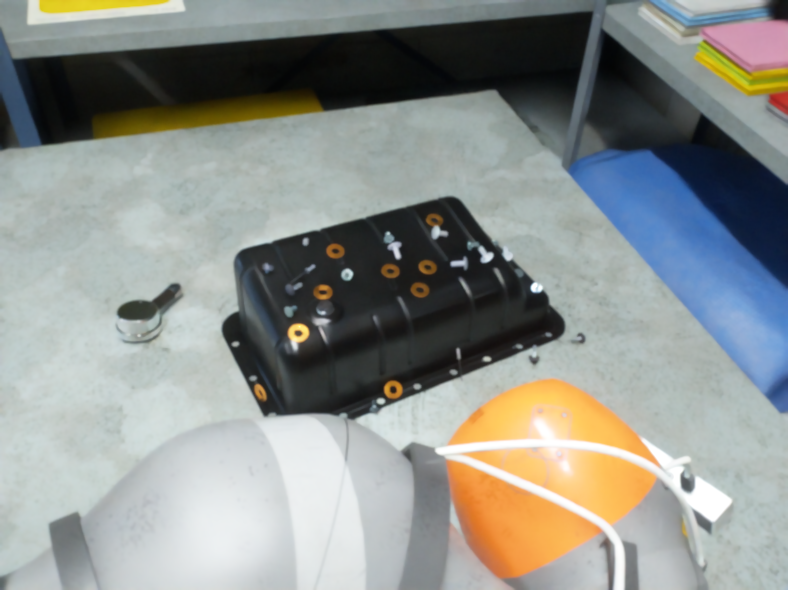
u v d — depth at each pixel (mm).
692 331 962
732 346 1193
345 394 836
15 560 706
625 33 1351
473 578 358
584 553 407
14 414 833
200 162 1228
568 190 1198
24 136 1341
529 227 1120
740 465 809
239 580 308
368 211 1139
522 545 417
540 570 415
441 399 865
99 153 1239
